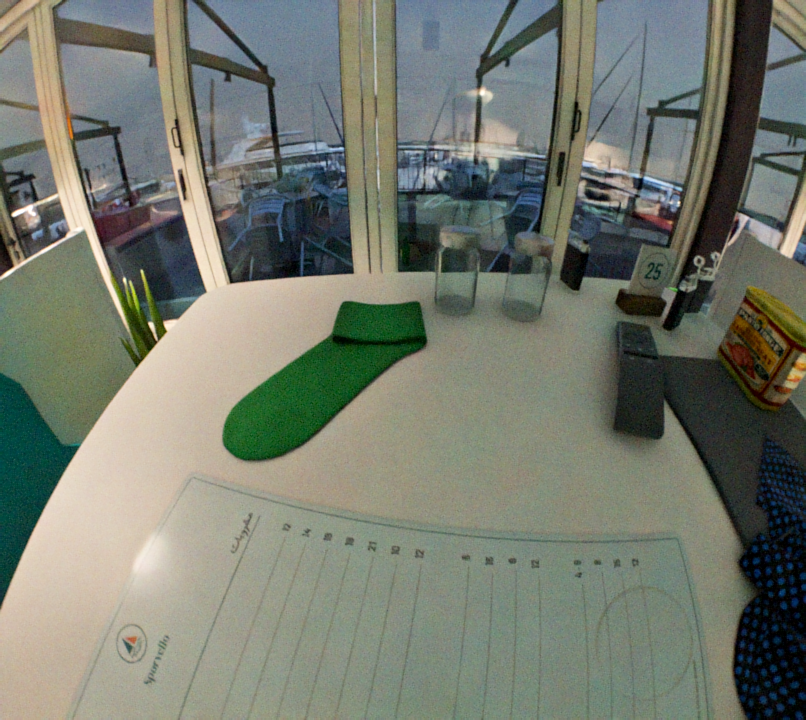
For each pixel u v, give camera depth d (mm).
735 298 692
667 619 98
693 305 321
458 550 140
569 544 137
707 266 1279
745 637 74
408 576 130
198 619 106
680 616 97
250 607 115
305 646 104
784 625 62
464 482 171
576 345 274
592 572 124
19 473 325
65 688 58
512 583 125
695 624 91
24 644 63
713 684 65
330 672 96
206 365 254
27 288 457
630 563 124
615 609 108
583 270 339
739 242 640
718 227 1132
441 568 133
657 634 93
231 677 88
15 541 269
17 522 289
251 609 114
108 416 203
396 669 98
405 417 210
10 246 1096
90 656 76
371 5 733
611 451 181
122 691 69
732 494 139
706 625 89
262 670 93
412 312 300
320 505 159
